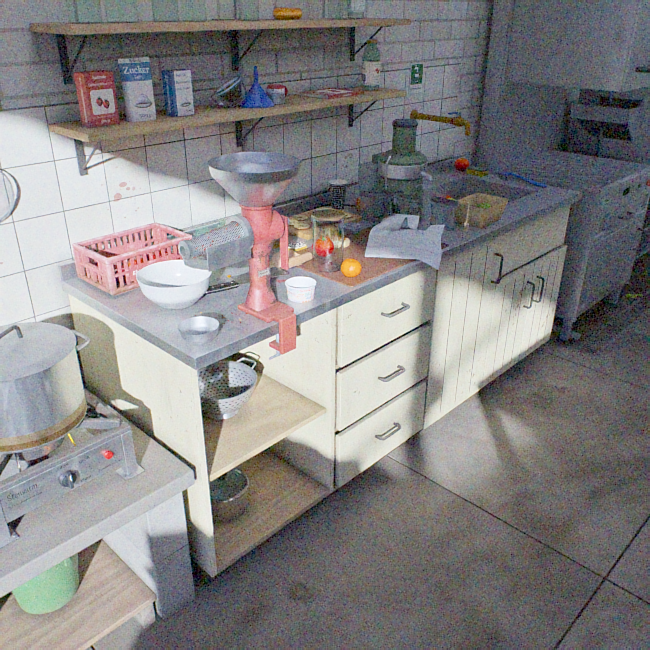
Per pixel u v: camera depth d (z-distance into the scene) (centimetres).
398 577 206.4
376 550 216.5
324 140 264.9
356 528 225.5
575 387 309.5
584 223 315.4
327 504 236.2
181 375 165.2
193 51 209.6
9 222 183.9
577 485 246.4
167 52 203.1
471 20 313.5
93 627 177.7
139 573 192.2
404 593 200.9
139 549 185.6
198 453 173.2
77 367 160.8
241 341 165.1
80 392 162.2
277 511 217.3
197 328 166.1
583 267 323.2
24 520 156.2
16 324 166.5
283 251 179.7
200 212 231.1
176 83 190.5
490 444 269.0
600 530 225.4
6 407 145.9
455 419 285.0
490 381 294.1
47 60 178.1
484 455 262.4
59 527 154.2
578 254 322.8
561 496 240.9
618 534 223.8
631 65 283.3
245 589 201.8
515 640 186.3
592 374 320.5
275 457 243.0
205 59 213.5
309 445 227.0
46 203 189.5
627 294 408.5
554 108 371.1
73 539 151.3
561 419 285.5
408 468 254.9
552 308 320.9
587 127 391.3
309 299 185.2
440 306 238.2
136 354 180.0
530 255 286.3
